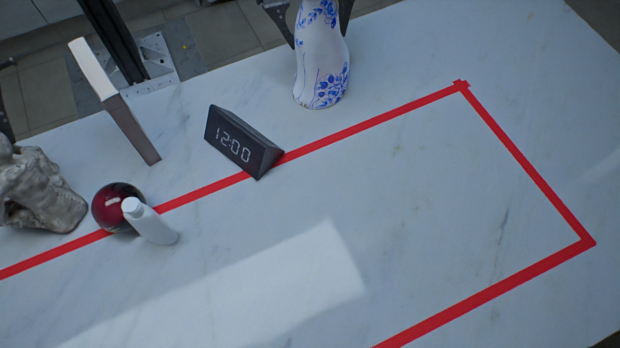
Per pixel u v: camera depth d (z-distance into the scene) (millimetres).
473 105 800
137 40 1250
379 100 808
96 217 643
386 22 897
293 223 701
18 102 1754
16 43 1809
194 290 654
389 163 748
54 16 1720
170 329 629
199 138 776
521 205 709
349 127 782
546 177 732
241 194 725
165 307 644
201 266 671
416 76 832
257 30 1913
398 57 854
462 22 894
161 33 1261
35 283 662
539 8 910
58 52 1871
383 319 632
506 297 643
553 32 879
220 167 749
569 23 889
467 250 677
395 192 723
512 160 747
